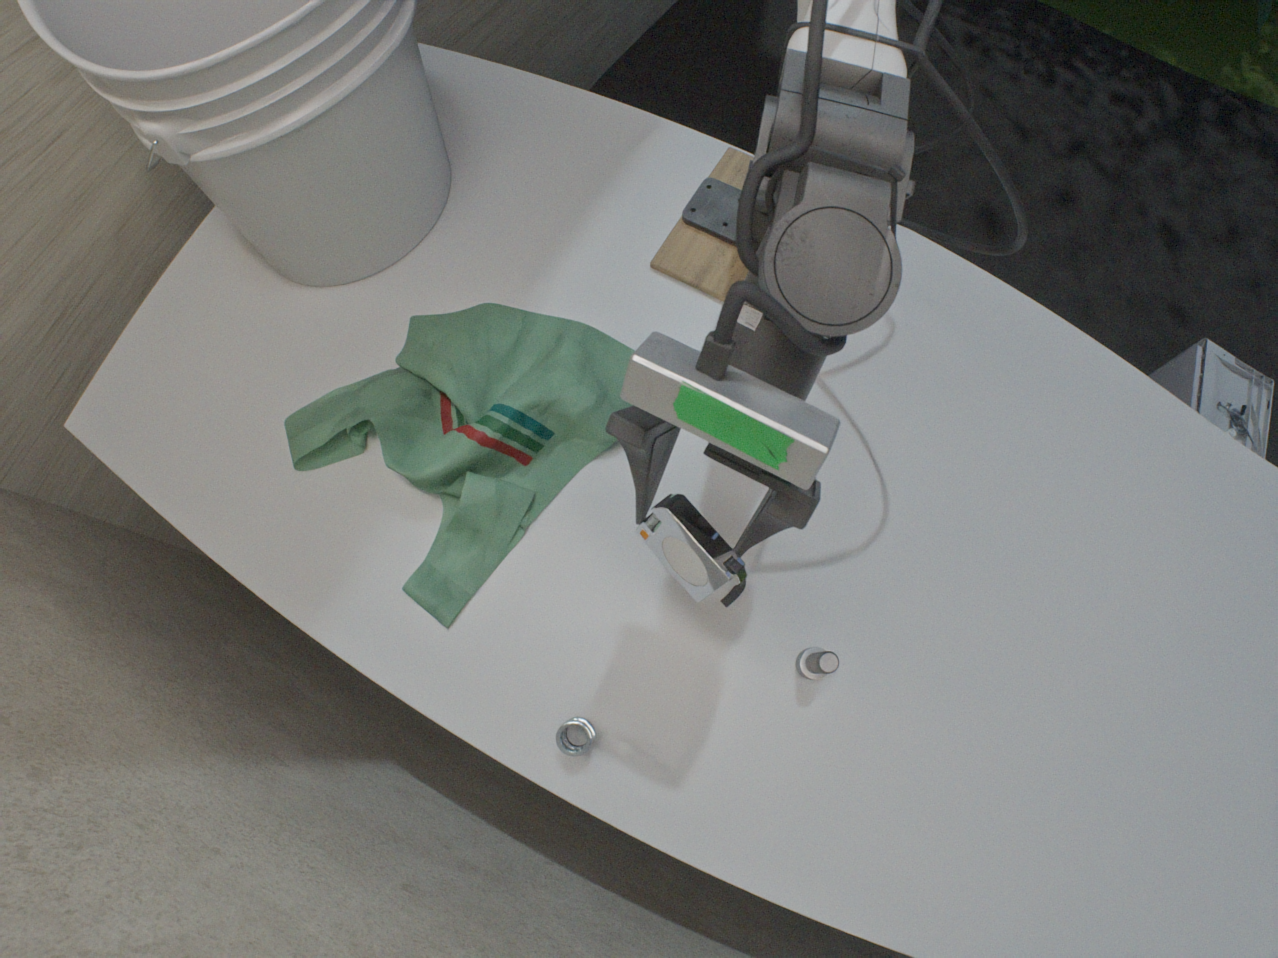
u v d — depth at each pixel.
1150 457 0.690
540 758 0.609
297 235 0.625
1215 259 1.737
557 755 0.610
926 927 0.560
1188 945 0.545
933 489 0.678
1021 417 0.700
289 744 0.728
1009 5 2.035
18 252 0.653
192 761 0.523
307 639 1.280
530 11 1.360
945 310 0.734
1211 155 1.861
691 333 0.721
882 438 0.692
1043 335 0.729
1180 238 1.753
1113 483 0.681
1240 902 0.556
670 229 0.757
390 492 0.675
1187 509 0.673
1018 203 0.379
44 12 0.410
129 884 0.330
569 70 1.679
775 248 0.264
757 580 0.654
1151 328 1.656
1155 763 0.596
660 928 0.820
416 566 0.656
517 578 0.654
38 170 0.632
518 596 0.649
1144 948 0.545
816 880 0.577
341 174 0.572
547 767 0.607
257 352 0.718
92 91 0.640
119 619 0.688
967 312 0.734
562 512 0.671
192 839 0.413
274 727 0.745
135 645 0.659
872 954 1.134
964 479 0.681
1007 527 0.668
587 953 0.633
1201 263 1.730
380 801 0.743
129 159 0.724
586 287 0.736
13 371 0.712
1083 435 0.696
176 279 0.749
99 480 0.941
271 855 0.470
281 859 0.474
